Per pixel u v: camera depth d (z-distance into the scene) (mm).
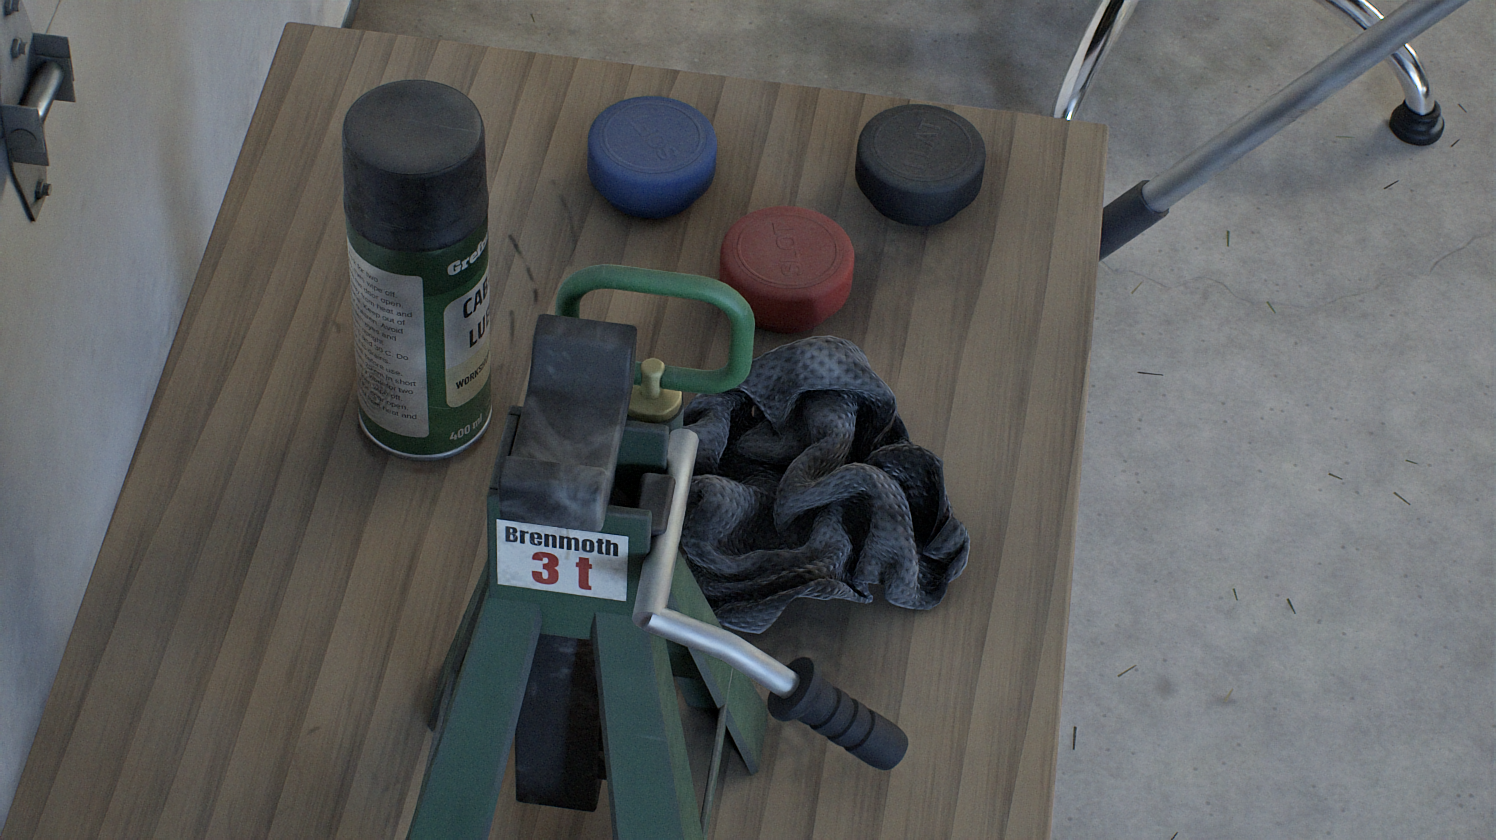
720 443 1490
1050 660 1448
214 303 1572
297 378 1541
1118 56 2715
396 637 1438
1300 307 2523
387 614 1447
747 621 1435
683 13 2723
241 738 1396
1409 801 2204
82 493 1988
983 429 1542
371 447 1514
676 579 1247
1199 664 2276
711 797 1305
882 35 2717
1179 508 2375
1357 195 2614
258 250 1598
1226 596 2320
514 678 1219
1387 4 2782
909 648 1449
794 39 2708
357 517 1484
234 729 1399
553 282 1593
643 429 1179
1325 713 2252
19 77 1723
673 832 1252
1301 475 2403
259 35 2319
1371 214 2600
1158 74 2702
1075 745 2222
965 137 1628
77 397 1945
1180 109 2674
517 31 2697
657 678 1213
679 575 1252
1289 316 2516
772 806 1386
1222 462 2408
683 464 1195
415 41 1710
